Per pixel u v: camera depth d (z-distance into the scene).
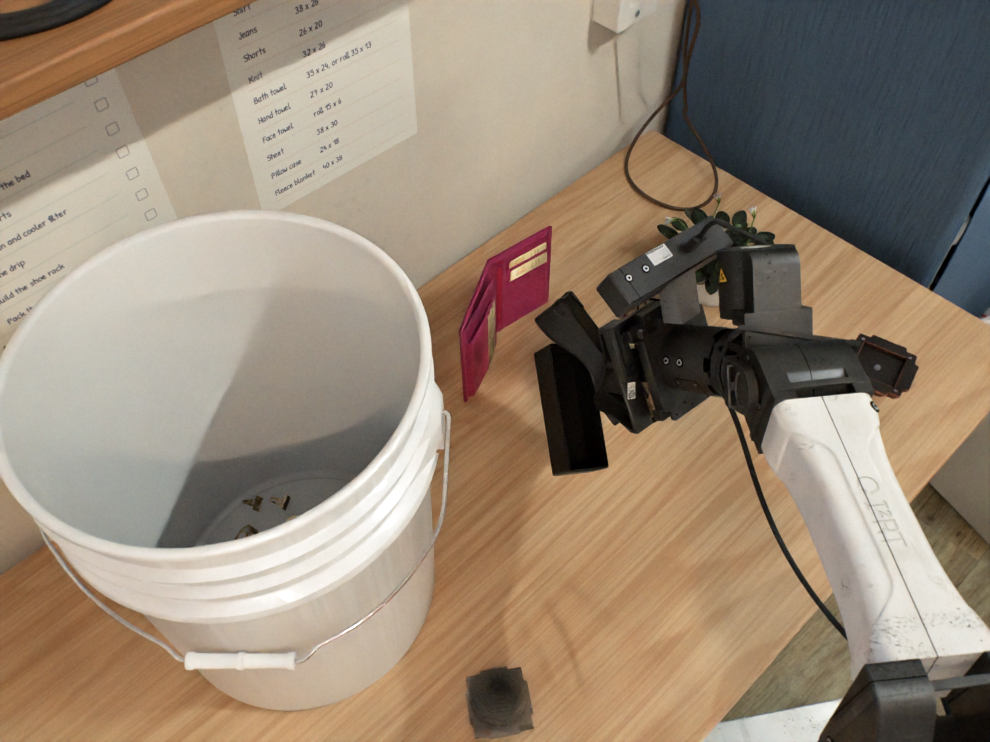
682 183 1.273
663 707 0.835
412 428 0.622
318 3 0.827
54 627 0.894
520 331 1.114
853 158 1.192
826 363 0.604
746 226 1.125
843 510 0.528
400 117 0.991
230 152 0.856
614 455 1.002
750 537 0.937
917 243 1.190
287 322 0.810
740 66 1.244
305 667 0.744
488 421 1.033
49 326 0.671
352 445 0.944
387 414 0.855
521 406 1.045
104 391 0.748
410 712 0.837
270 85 0.843
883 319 1.113
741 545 0.932
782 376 0.597
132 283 0.723
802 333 0.635
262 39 0.807
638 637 0.875
